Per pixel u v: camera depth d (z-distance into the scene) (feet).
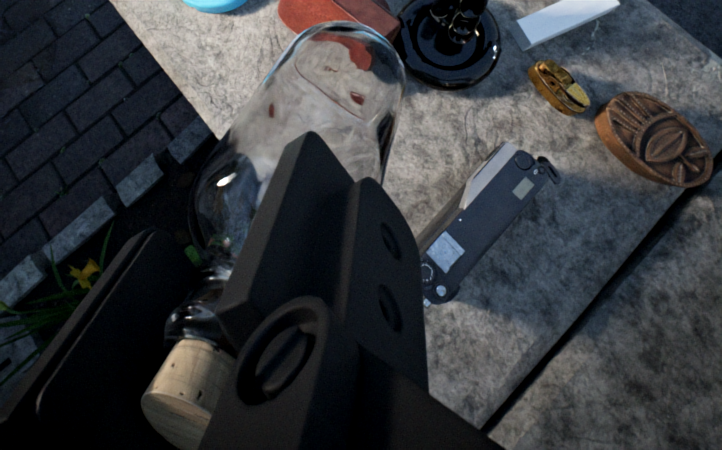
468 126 1.512
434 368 1.295
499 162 1.237
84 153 4.676
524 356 1.291
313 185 0.256
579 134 1.478
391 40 1.467
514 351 1.295
